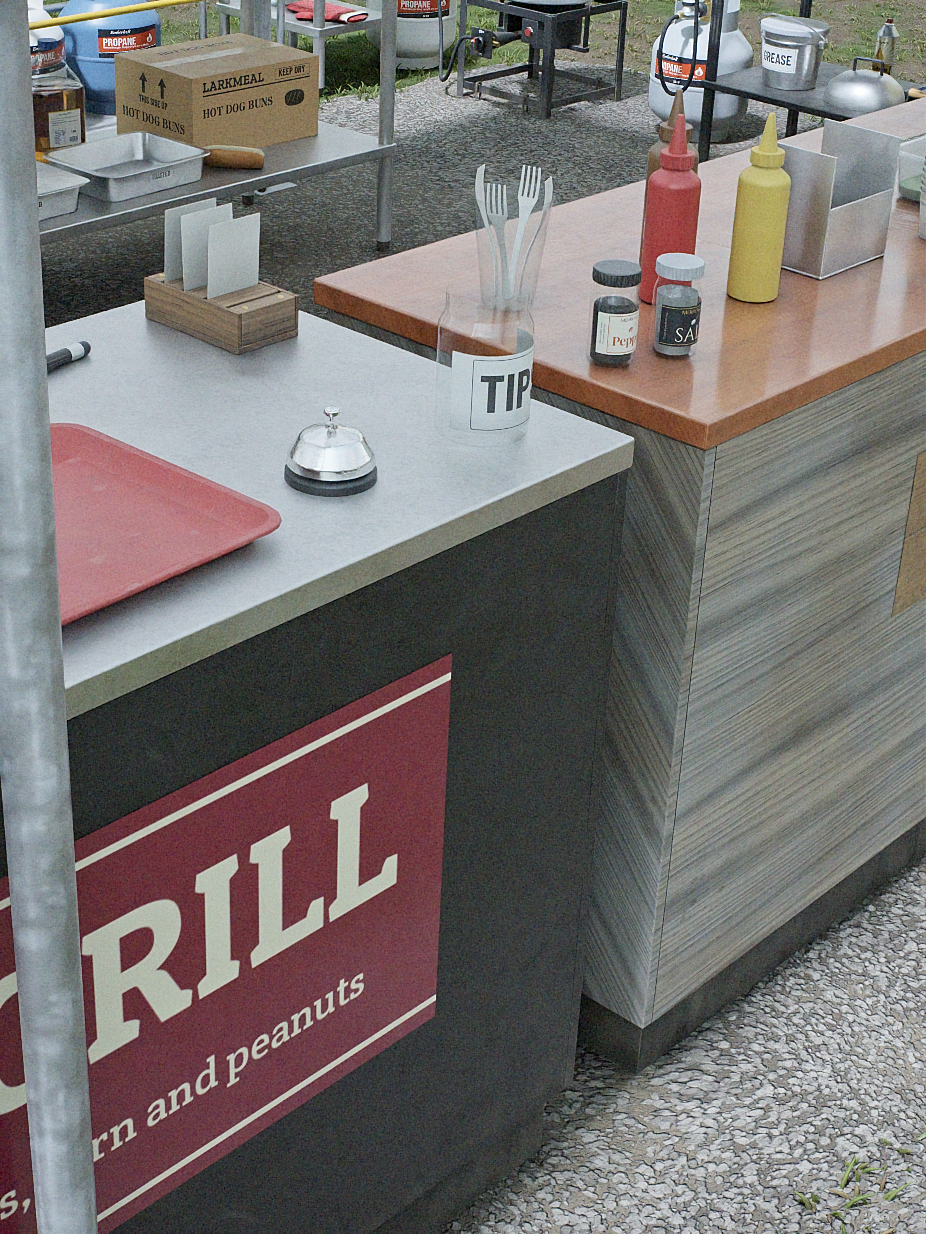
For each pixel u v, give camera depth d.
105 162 4.772
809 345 2.245
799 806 2.518
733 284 2.360
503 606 1.886
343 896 1.858
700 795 2.311
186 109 4.802
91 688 1.519
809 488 2.247
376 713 1.797
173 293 2.126
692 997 2.526
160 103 4.864
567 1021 2.266
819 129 3.057
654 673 2.208
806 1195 2.318
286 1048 1.876
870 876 2.814
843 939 2.744
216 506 1.751
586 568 1.968
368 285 2.352
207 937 1.730
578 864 2.159
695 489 2.084
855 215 2.447
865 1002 2.628
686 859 2.342
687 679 2.194
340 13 6.499
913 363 2.328
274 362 2.075
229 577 1.659
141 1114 1.748
